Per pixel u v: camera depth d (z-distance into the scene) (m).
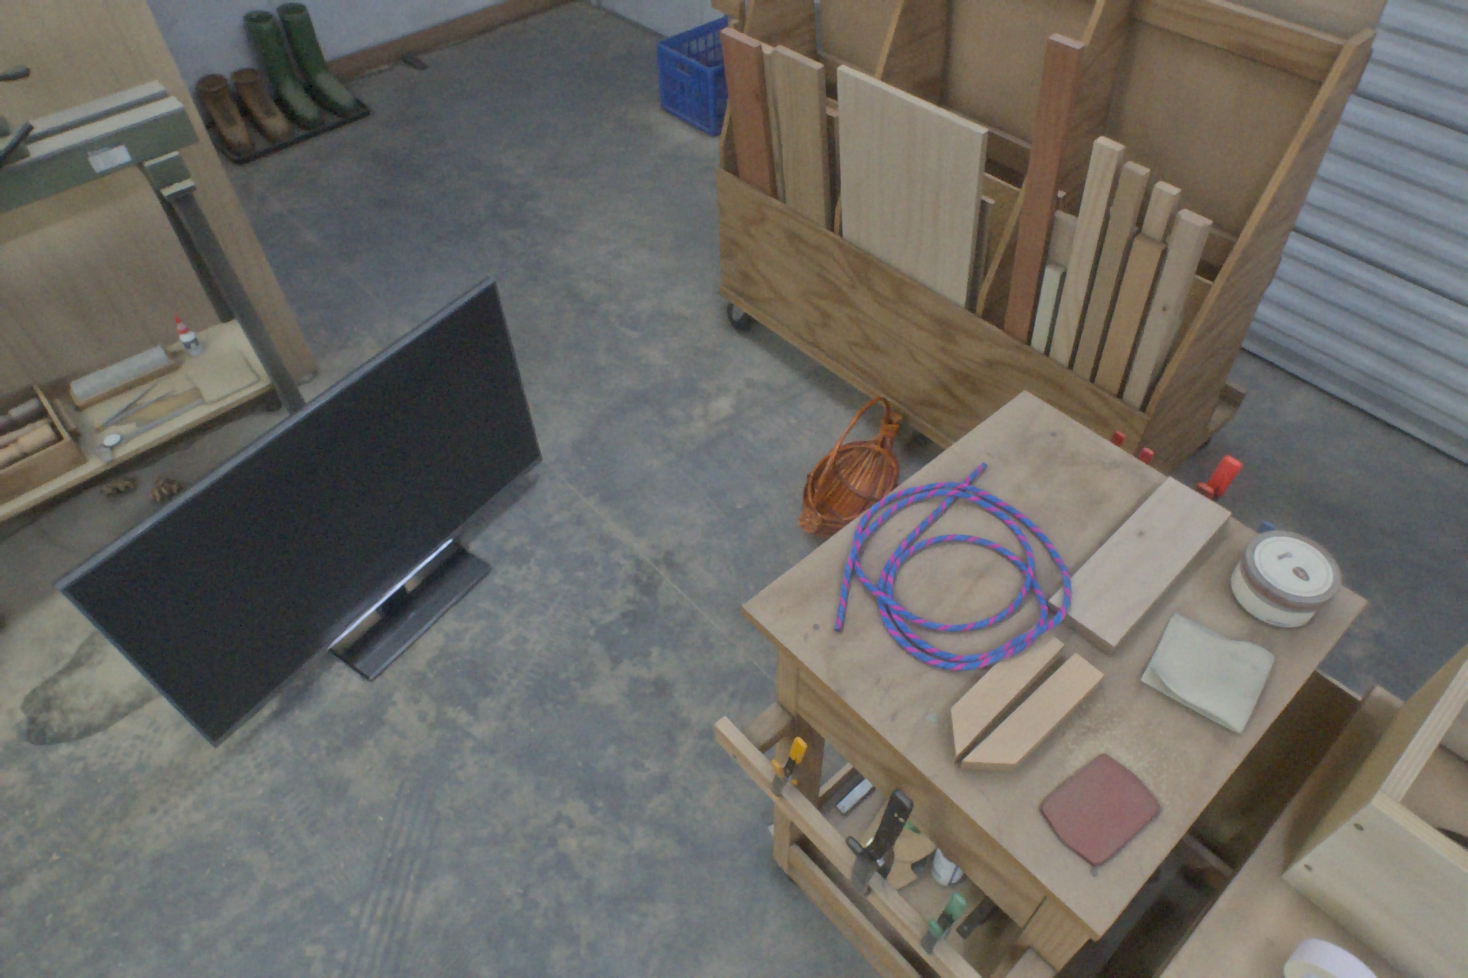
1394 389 2.425
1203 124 1.720
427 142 3.529
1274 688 1.001
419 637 2.072
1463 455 2.356
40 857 1.759
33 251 2.020
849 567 1.104
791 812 1.101
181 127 1.775
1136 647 1.038
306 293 2.917
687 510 2.302
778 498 2.322
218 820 1.802
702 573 2.174
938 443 2.261
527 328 2.781
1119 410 1.794
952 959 0.972
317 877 1.728
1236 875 1.008
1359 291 2.366
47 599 2.157
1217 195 1.786
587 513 2.301
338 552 1.886
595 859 1.742
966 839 0.977
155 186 1.795
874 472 2.316
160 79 2.003
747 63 2.036
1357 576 2.134
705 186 3.284
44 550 2.254
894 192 1.928
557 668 2.014
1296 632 1.046
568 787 1.836
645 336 2.746
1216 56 1.625
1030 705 0.973
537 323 2.795
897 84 2.006
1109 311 1.691
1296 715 1.328
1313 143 1.485
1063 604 1.045
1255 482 2.328
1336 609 1.065
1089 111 1.778
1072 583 1.074
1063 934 0.921
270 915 1.684
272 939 1.656
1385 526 2.229
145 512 2.329
